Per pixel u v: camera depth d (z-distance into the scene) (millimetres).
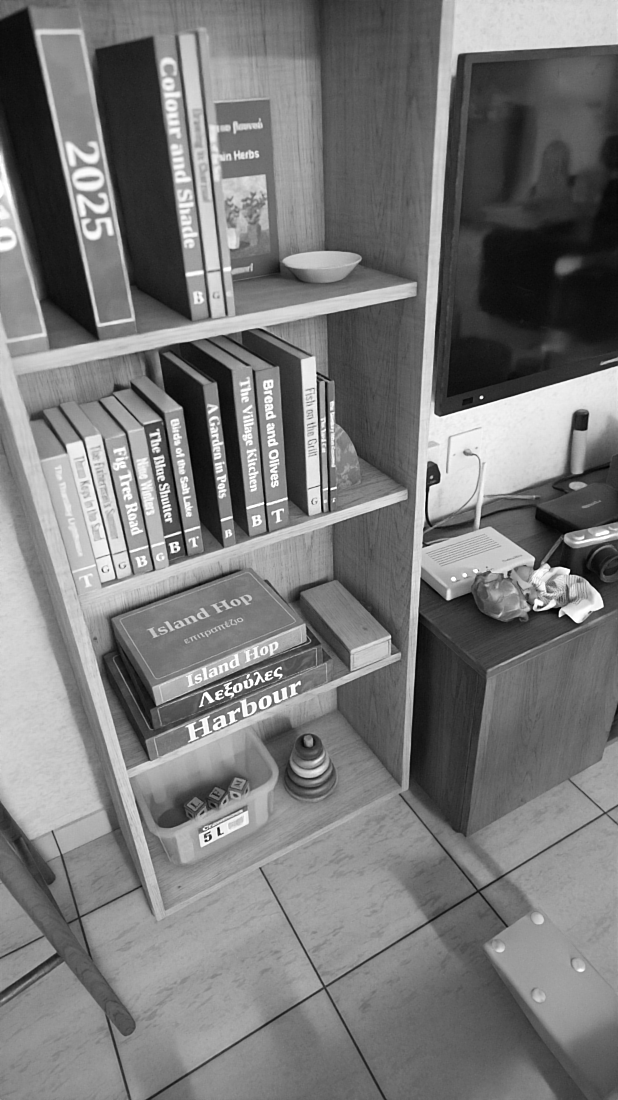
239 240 951
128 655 1152
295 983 1238
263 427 923
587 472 1648
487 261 1161
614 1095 921
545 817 1489
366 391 1123
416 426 1030
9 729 1266
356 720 1584
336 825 1421
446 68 792
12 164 857
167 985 1246
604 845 1430
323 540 1393
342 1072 1126
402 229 924
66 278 810
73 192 688
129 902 1376
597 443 1707
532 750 1349
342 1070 1128
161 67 686
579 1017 1040
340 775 1507
